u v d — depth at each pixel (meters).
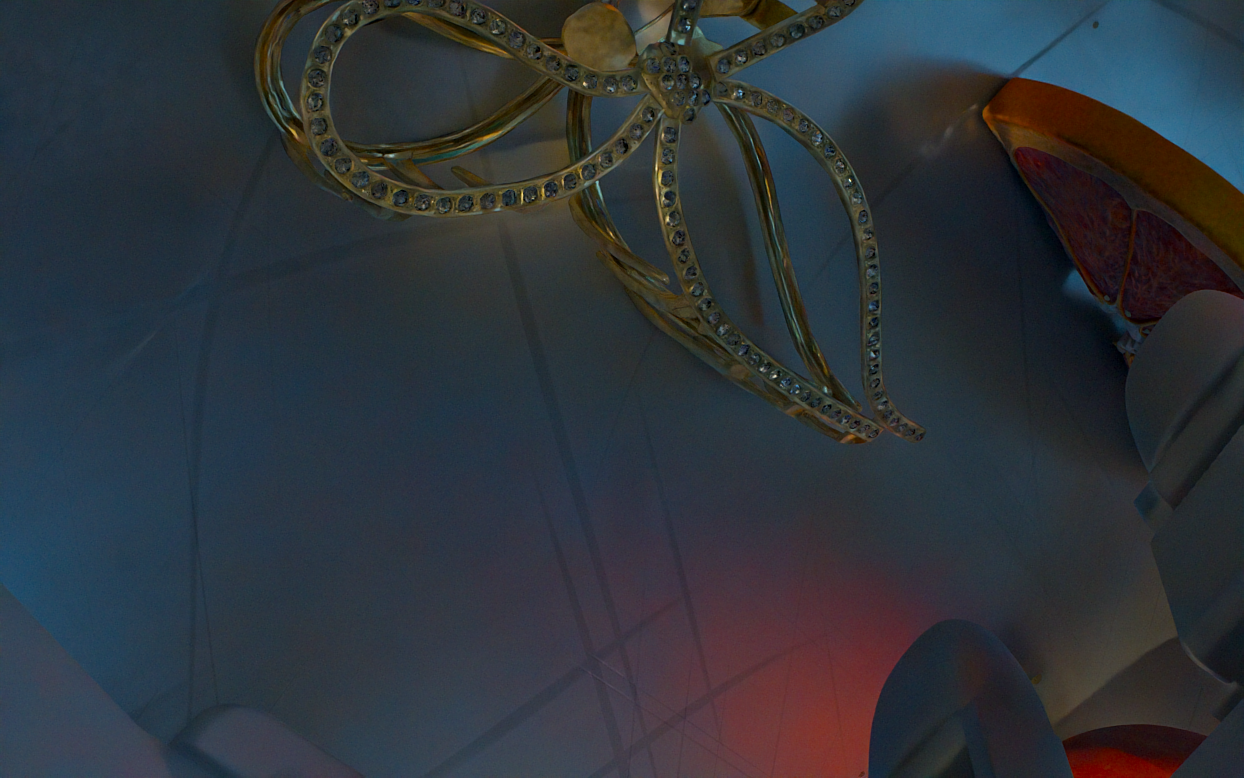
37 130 0.140
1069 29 0.194
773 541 0.210
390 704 0.191
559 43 0.155
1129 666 0.267
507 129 0.161
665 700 0.213
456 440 0.178
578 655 0.202
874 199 0.191
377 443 0.174
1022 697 0.172
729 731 0.223
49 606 0.163
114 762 0.055
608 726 0.211
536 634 0.197
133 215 0.148
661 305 0.158
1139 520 0.249
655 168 0.144
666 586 0.204
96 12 0.137
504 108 0.159
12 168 0.140
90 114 0.141
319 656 0.183
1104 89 0.202
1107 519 0.244
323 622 0.181
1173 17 0.202
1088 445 0.233
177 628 0.172
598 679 0.206
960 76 0.189
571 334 0.179
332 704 0.187
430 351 0.171
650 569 0.201
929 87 0.187
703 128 0.175
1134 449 0.240
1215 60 0.210
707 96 0.144
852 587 0.221
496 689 0.198
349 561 0.179
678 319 0.181
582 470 0.189
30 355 0.150
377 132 0.156
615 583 0.199
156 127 0.145
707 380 0.192
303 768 0.064
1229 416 0.137
